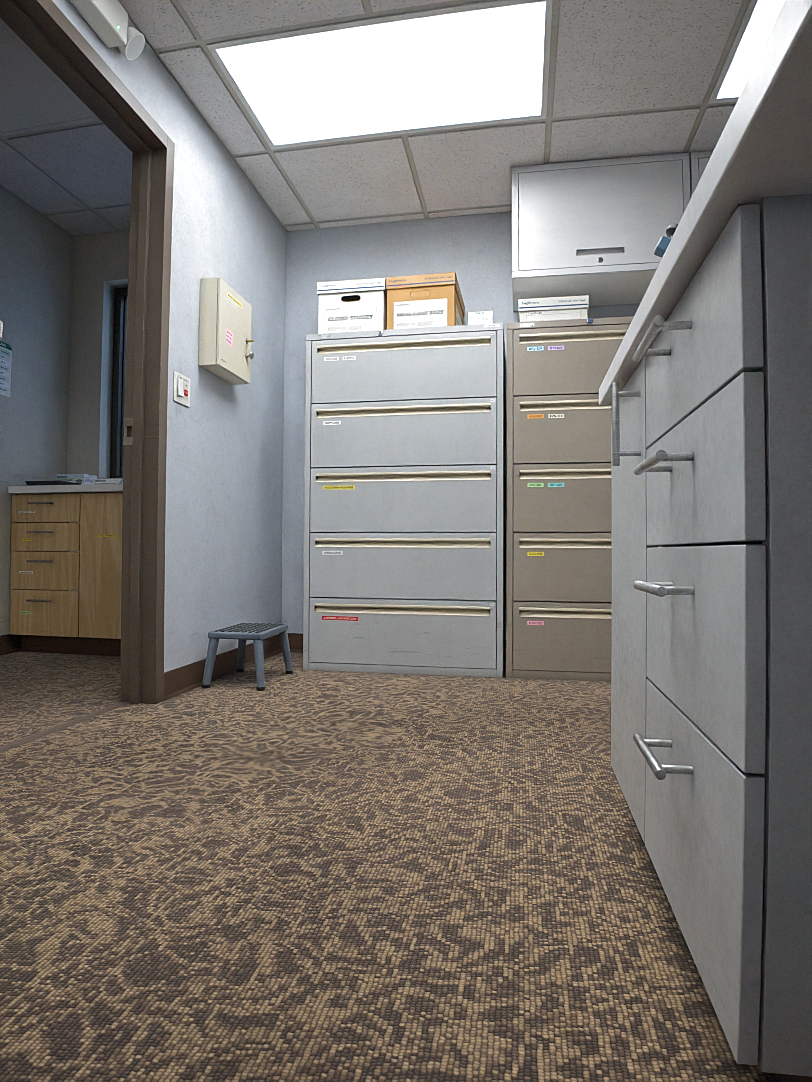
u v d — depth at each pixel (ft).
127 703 7.086
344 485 9.205
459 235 10.555
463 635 8.853
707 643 2.043
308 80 7.420
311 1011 2.333
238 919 2.933
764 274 1.710
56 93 8.023
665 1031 2.224
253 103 7.812
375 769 5.030
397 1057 2.114
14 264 10.460
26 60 7.434
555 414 8.689
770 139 1.461
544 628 8.657
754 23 6.460
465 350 8.932
